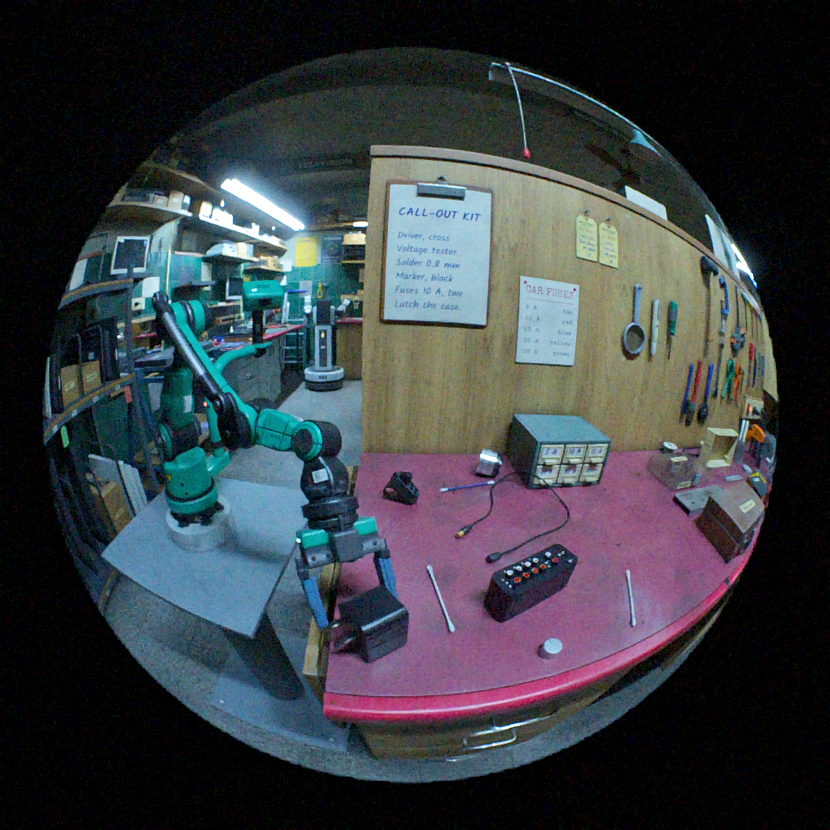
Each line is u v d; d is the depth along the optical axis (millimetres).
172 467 448
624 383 747
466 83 1278
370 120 2167
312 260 4753
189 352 316
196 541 471
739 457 679
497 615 341
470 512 566
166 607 979
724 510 375
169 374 406
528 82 630
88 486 969
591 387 746
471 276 647
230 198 2420
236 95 1003
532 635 314
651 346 703
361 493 610
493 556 443
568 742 460
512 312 681
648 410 777
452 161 560
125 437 1795
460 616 352
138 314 1835
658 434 806
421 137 2575
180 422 441
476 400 745
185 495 465
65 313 862
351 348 4714
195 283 2351
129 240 1347
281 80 1060
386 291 651
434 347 701
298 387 4398
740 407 804
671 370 740
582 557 440
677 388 759
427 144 2754
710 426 817
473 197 587
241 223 3357
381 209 596
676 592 317
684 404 770
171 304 352
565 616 335
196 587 401
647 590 343
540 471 627
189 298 2591
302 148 2683
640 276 651
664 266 638
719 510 391
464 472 703
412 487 585
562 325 690
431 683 259
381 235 616
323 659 296
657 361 729
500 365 720
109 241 1158
